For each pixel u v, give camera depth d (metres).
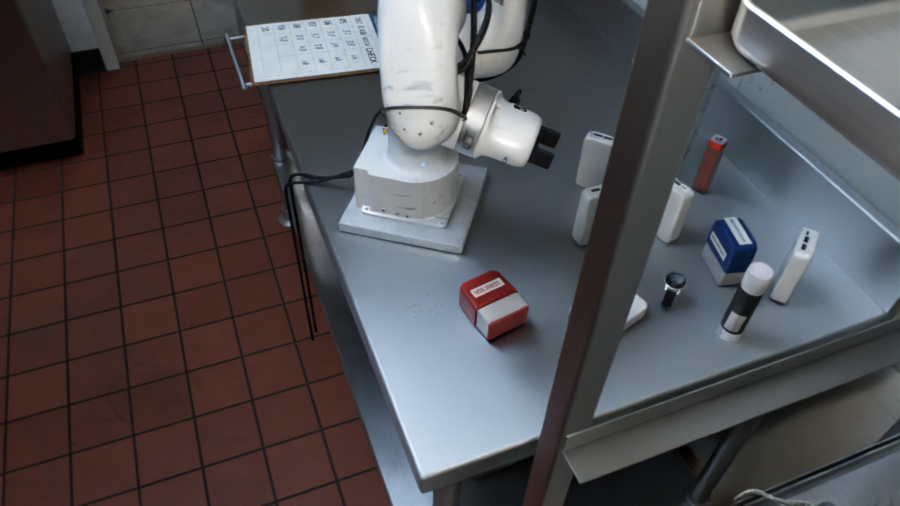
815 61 0.227
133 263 2.181
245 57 3.018
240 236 2.278
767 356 0.901
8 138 2.316
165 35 3.120
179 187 2.430
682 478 1.476
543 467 0.542
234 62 1.535
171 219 2.321
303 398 1.872
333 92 1.274
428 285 0.963
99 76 2.881
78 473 1.705
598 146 1.050
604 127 1.229
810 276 1.000
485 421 0.822
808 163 1.020
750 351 0.905
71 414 1.814
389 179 0.974
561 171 1.142
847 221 0.980
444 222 1.018
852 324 0.942
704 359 0.894
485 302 0.897
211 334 2.005
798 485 0.826
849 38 0.266
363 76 1.314
